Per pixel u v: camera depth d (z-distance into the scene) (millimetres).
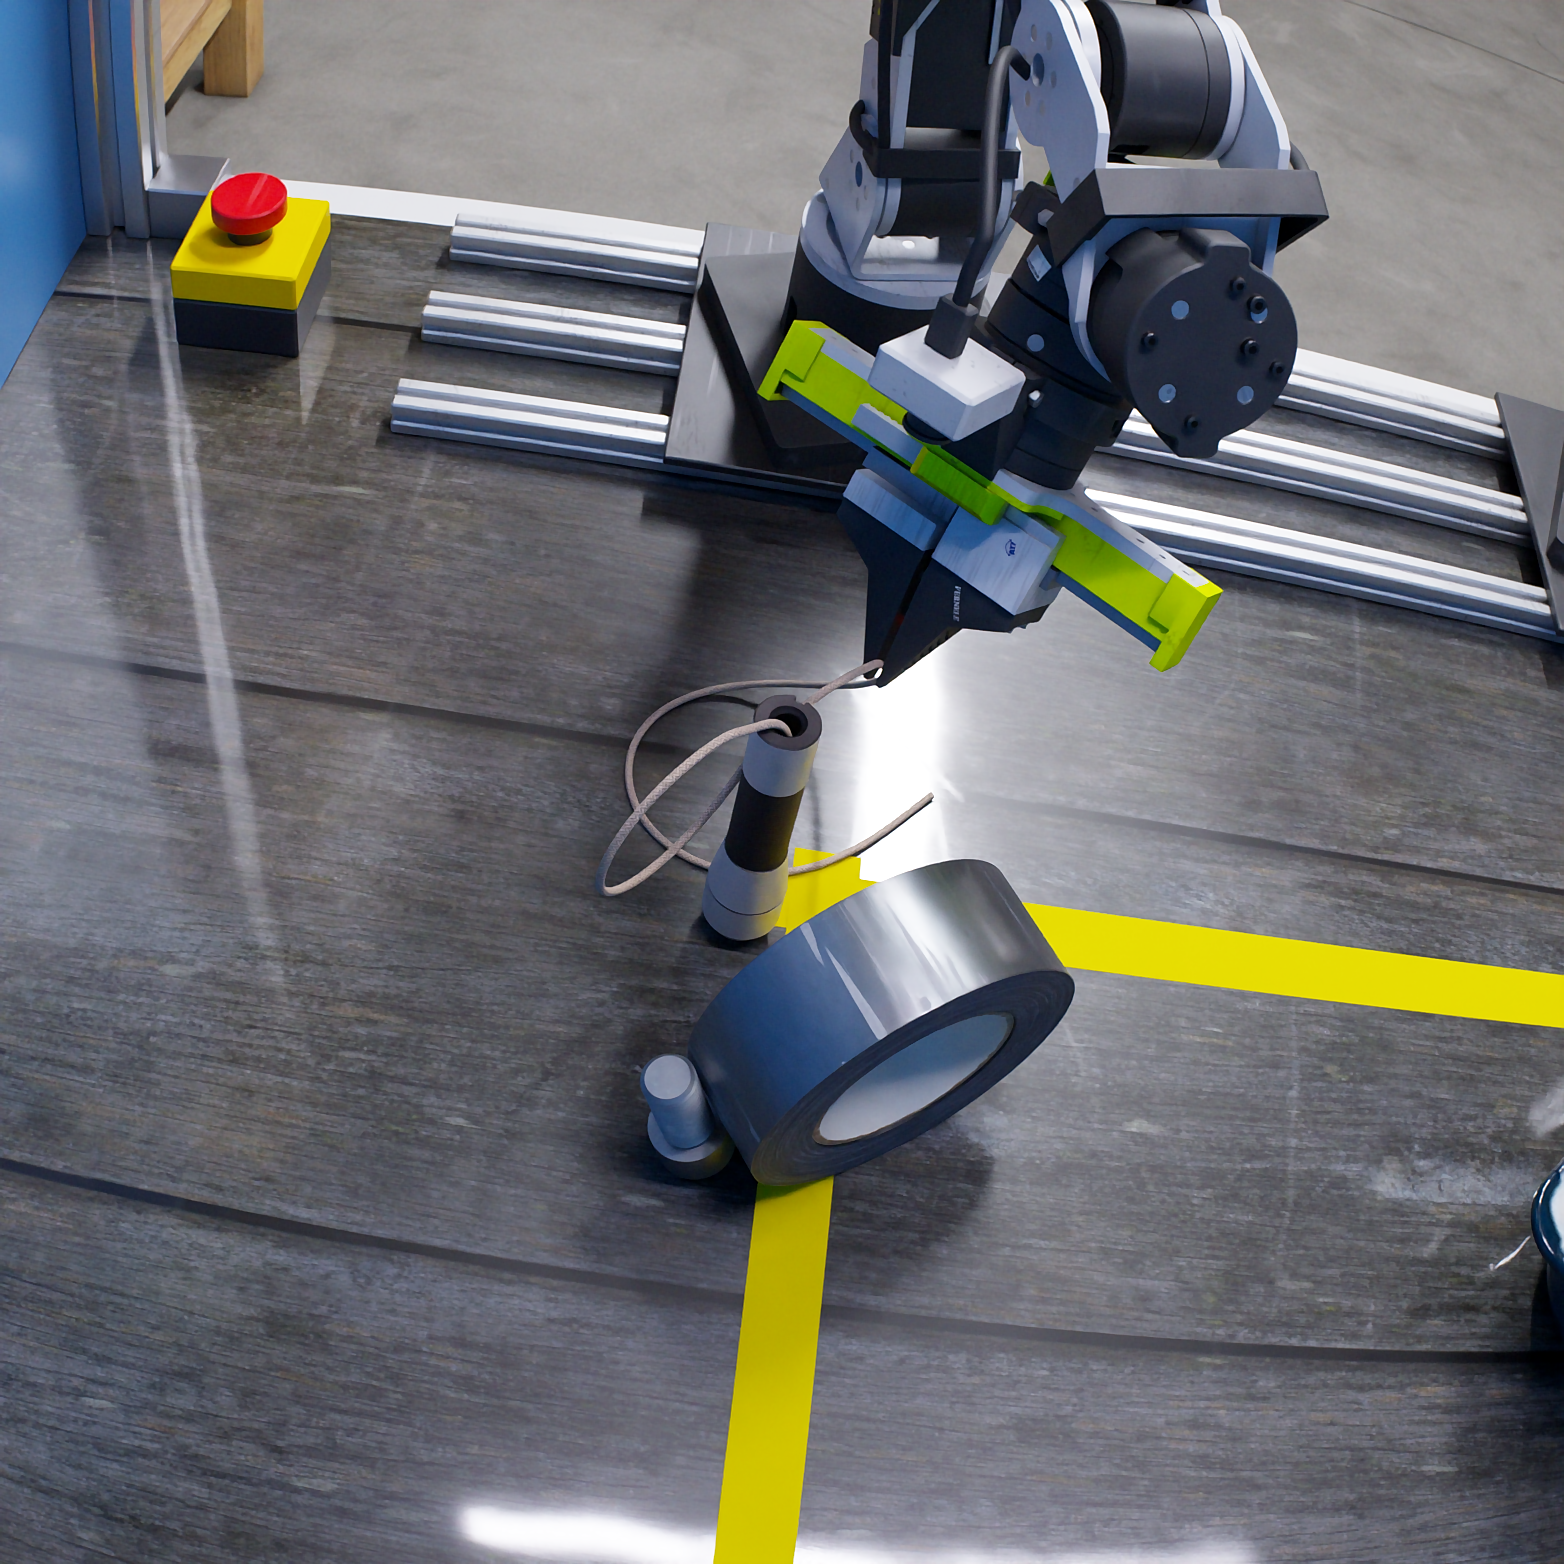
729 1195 670
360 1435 597
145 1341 604
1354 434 968
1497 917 789
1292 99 2687
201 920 706
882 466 660
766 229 2268
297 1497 580
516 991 708
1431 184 2611
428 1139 667
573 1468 601
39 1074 657
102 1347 599
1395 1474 628
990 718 815
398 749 765
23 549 802
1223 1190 694
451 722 777
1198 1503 617
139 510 824
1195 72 546
